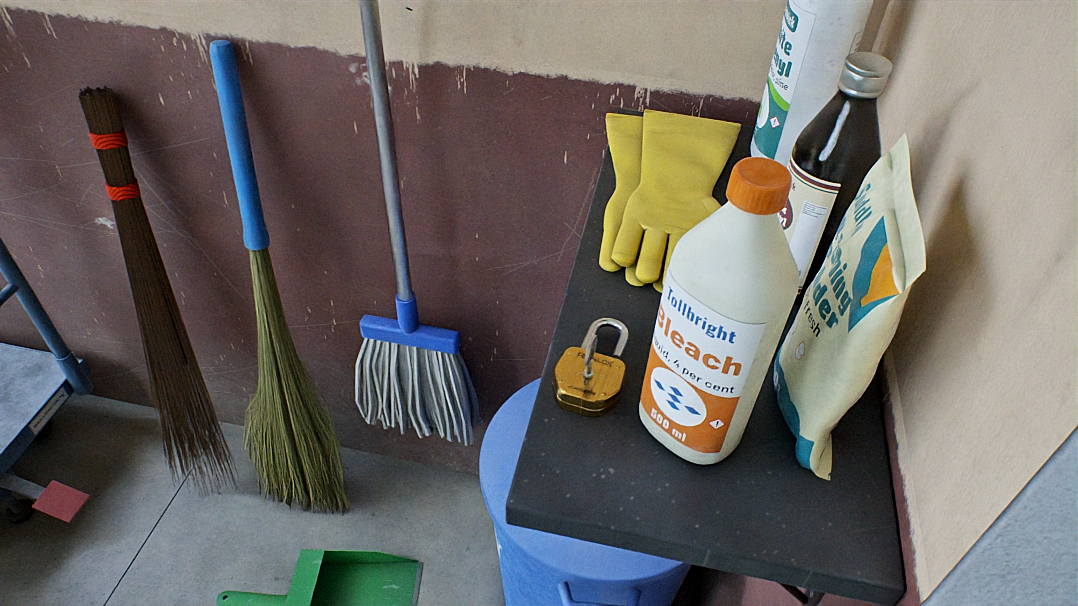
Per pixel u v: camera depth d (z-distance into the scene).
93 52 1.070
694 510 0.527
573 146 1.003
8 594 1.405
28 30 1.069
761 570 0.510
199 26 1.003
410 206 1.137
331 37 0.971
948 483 0.458
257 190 1.119
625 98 0.939
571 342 0.638
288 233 1.235
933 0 0.649
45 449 1.633
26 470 1.595
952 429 0.466
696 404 0.508
